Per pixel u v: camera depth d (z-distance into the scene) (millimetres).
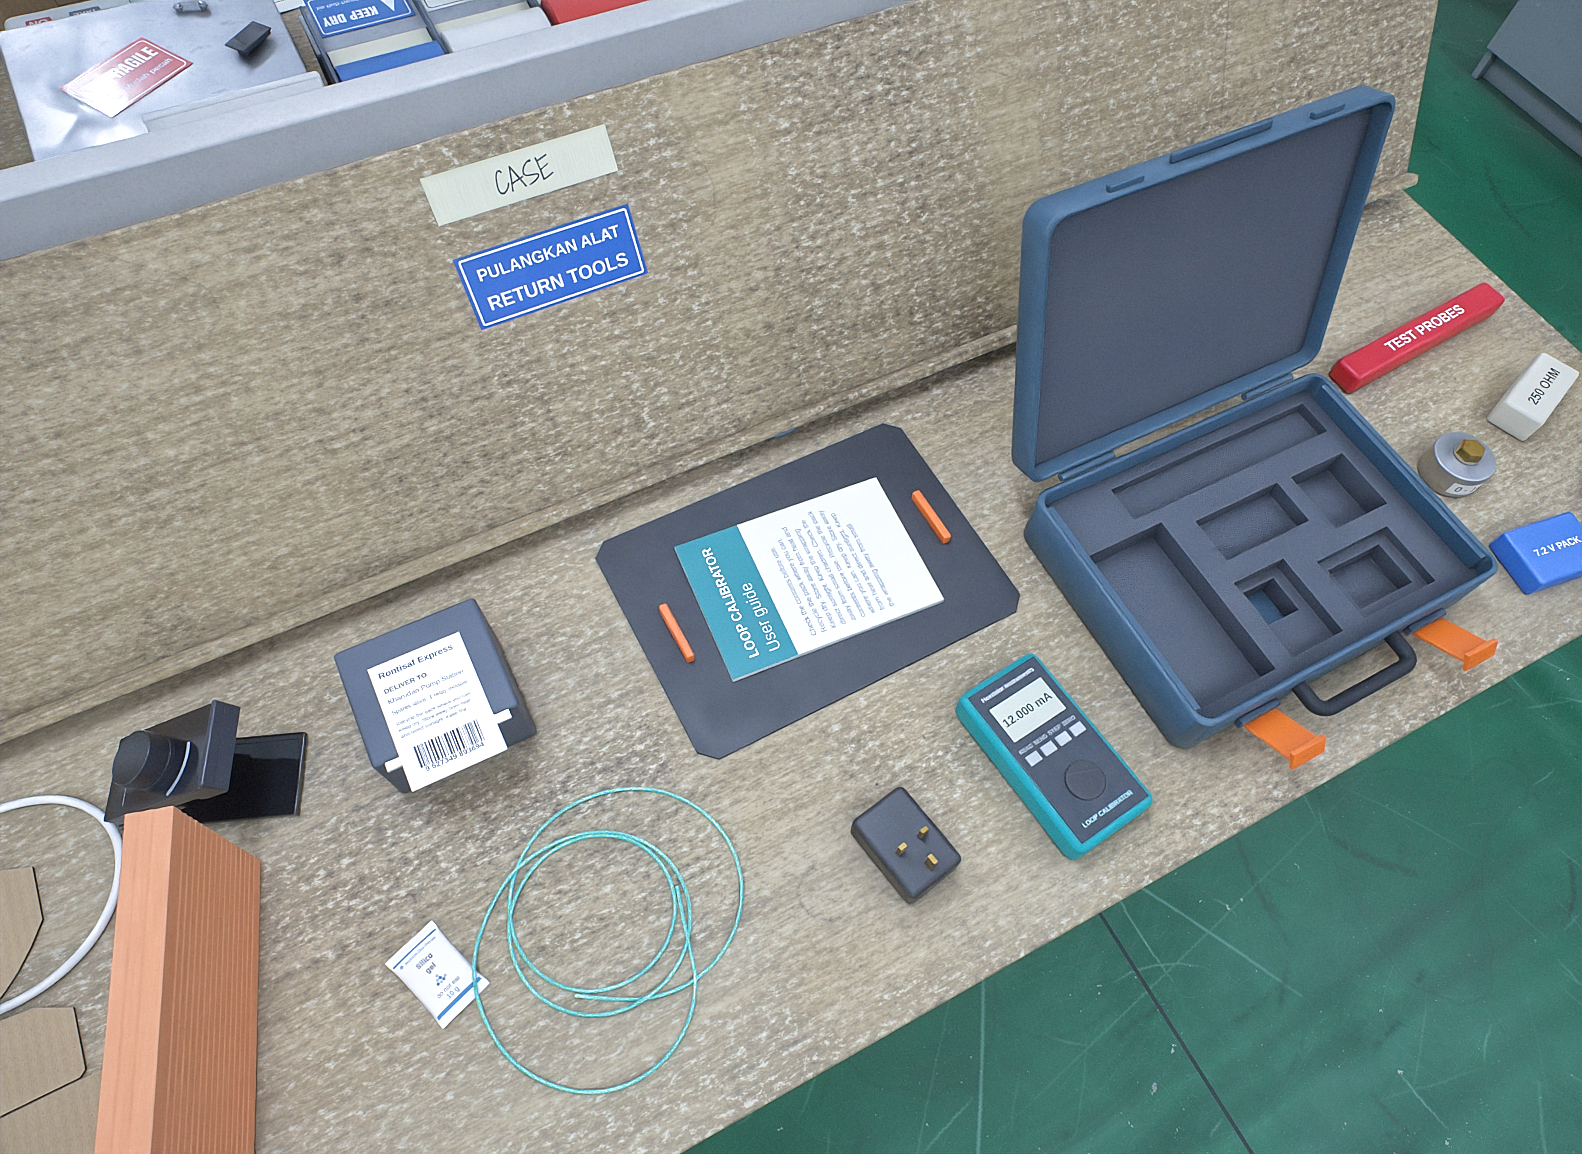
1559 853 1688
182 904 670
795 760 867
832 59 846
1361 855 1671
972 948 804
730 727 875
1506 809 1719
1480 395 1088
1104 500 950
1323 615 913
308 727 861
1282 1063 1520
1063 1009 1541
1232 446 1001
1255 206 846
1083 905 823
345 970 775
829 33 834
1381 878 1655
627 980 779
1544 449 1058
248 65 1007
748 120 842
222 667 882
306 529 854
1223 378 978
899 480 999
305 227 742
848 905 814
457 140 756
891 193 931
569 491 942
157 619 837
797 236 913
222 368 765
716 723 876
